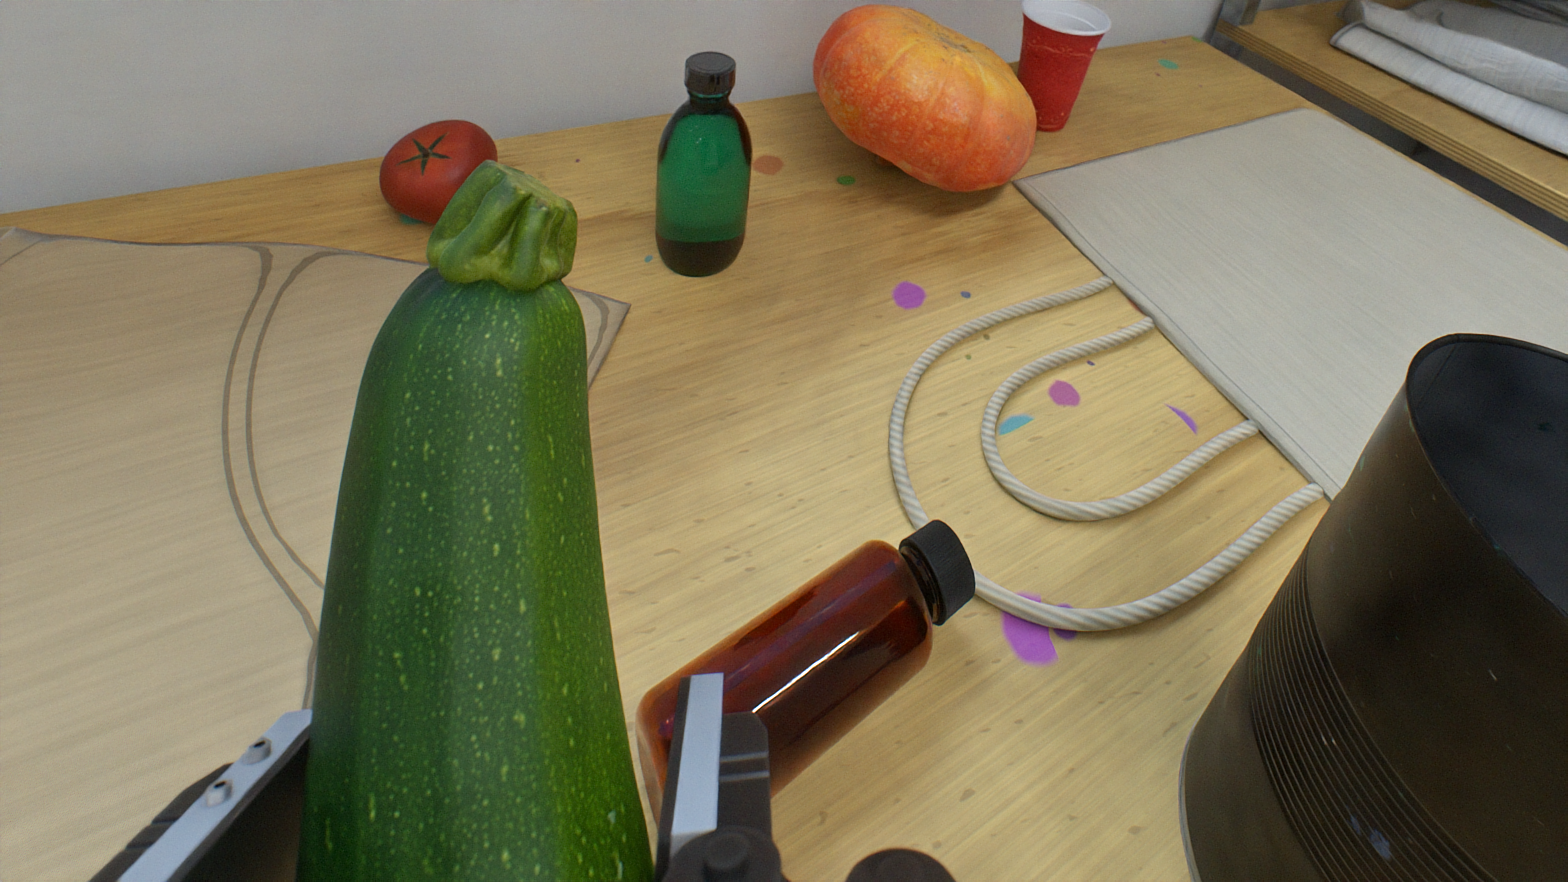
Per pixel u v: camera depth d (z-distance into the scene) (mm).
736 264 461
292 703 248
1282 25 946
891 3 694
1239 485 373
